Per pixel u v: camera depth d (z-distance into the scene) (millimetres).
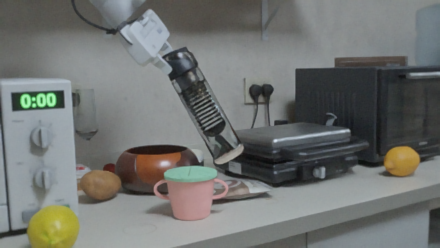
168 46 1060
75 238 718
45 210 710
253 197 1015
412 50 1957
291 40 1619
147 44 926
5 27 1154
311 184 1113
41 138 776
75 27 1241
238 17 1500
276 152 1060
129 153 1069
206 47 1450
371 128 1250
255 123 1571
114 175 1022
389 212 1048
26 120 785
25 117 784
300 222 878
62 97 812
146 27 993
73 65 1248
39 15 1193
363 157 1281
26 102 782
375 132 1242
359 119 1283
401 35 1912
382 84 1216
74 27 1240
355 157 1217
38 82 791
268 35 1567
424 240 1126
